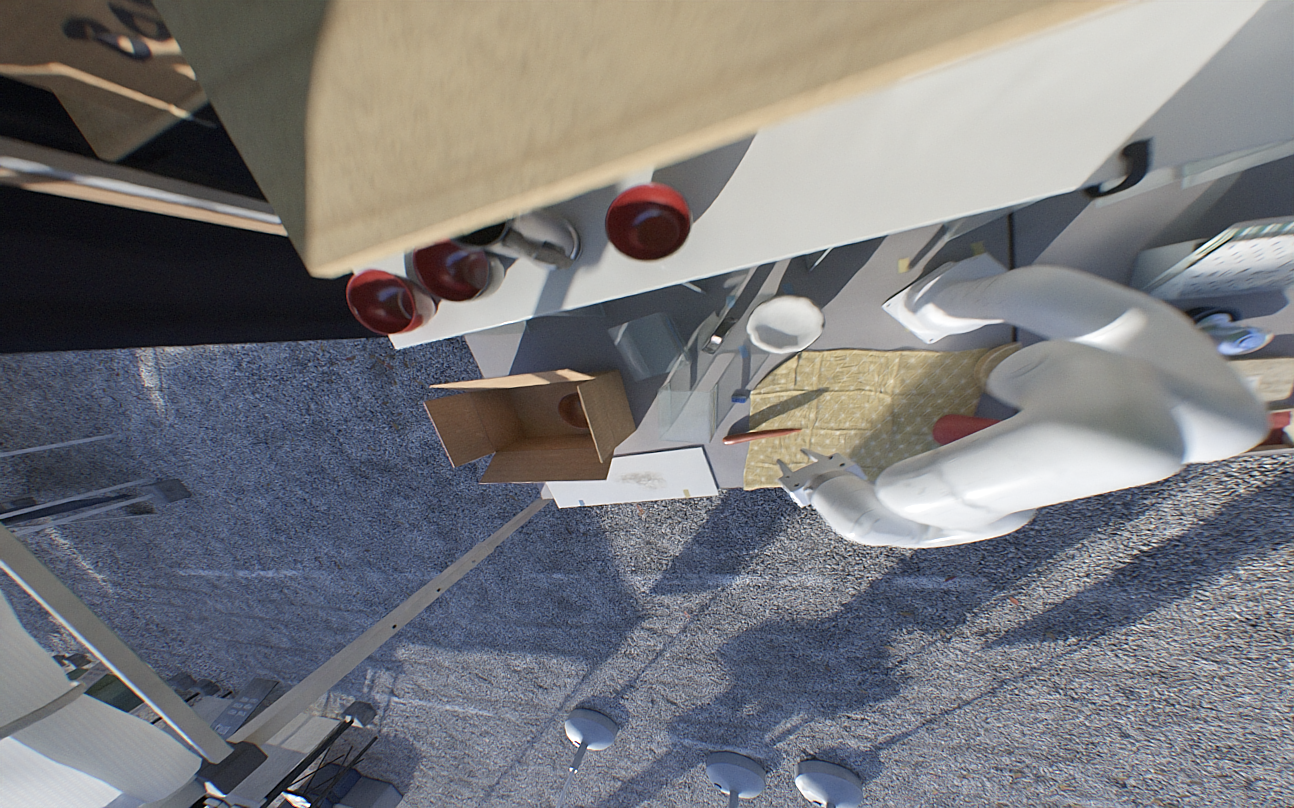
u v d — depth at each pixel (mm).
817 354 710
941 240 601
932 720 1833
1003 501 267
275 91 182
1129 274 562
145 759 393
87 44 305
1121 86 320
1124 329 370
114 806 383
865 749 2017
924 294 571
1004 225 575
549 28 146
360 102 174
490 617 2390
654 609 1994
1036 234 570
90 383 2461
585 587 2064
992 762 1834
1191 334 334
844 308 671
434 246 477
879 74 130
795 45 131
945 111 351
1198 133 319
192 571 3163
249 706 3476
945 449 305
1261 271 492
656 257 439
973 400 676
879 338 675
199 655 3864
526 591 2200
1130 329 368
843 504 393
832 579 1656
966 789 1948
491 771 3249
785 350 622
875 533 370
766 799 2417
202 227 546
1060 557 1380
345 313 700
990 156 356
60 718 353
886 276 637
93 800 373
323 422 2064
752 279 689
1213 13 294
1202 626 1350
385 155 181
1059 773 1759
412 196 185
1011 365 299
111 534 3270
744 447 820
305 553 2619
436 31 156
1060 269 377
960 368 662
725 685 2092
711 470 862
